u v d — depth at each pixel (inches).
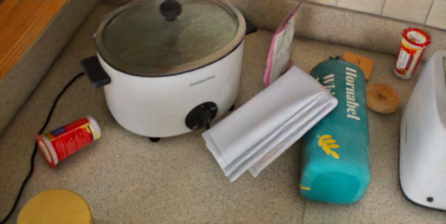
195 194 33.23
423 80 33.72
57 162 33.43
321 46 45.73
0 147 35.19
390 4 42.04
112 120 37.80
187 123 35.40
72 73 41.52
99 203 32.26
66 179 33.51
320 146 30.92
